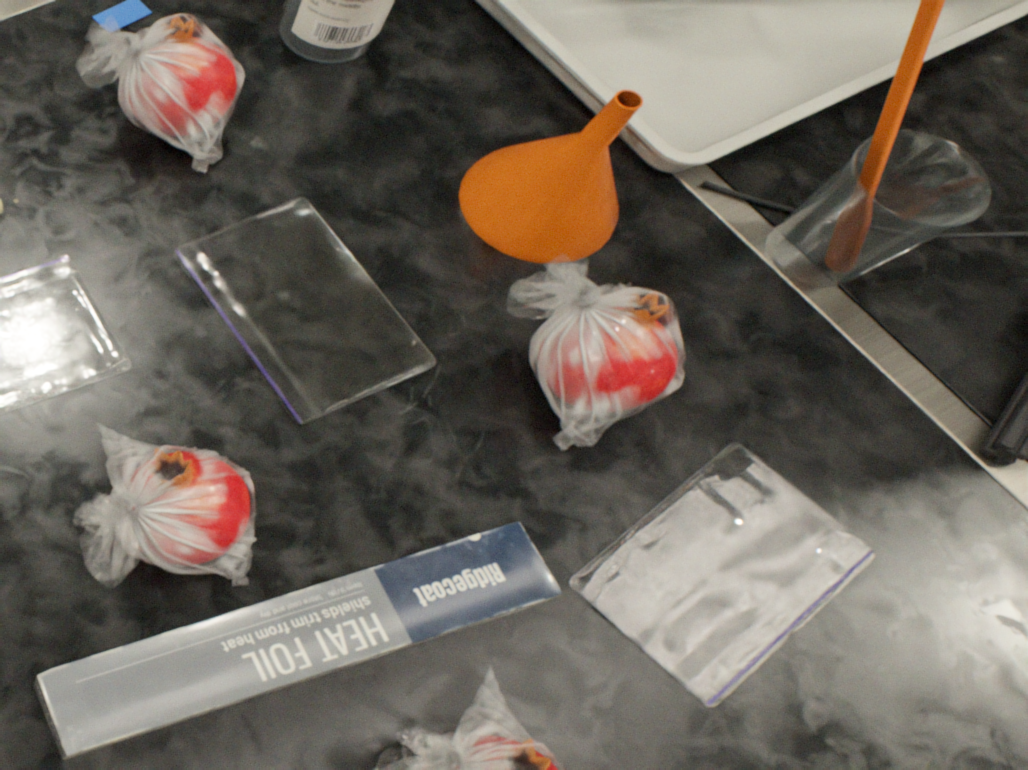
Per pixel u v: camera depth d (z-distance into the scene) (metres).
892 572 0.675
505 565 0.619
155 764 0.626
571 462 0.704
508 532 0.627
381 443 0.709
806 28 0.850
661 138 0.776
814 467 0.704
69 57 0.840
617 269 0.764
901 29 0.850
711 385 0.727
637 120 0.783
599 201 0.737
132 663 0.596
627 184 0.794
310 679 0.647
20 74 0.833
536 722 0.637
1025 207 0.787
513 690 0.645
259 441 0.709
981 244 0.774
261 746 0.631
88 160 0.800
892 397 0.725
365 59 0.840
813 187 0.793
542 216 0.743
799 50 0.841
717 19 0.854
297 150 0.805
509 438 0.711
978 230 0.779
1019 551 0.682
